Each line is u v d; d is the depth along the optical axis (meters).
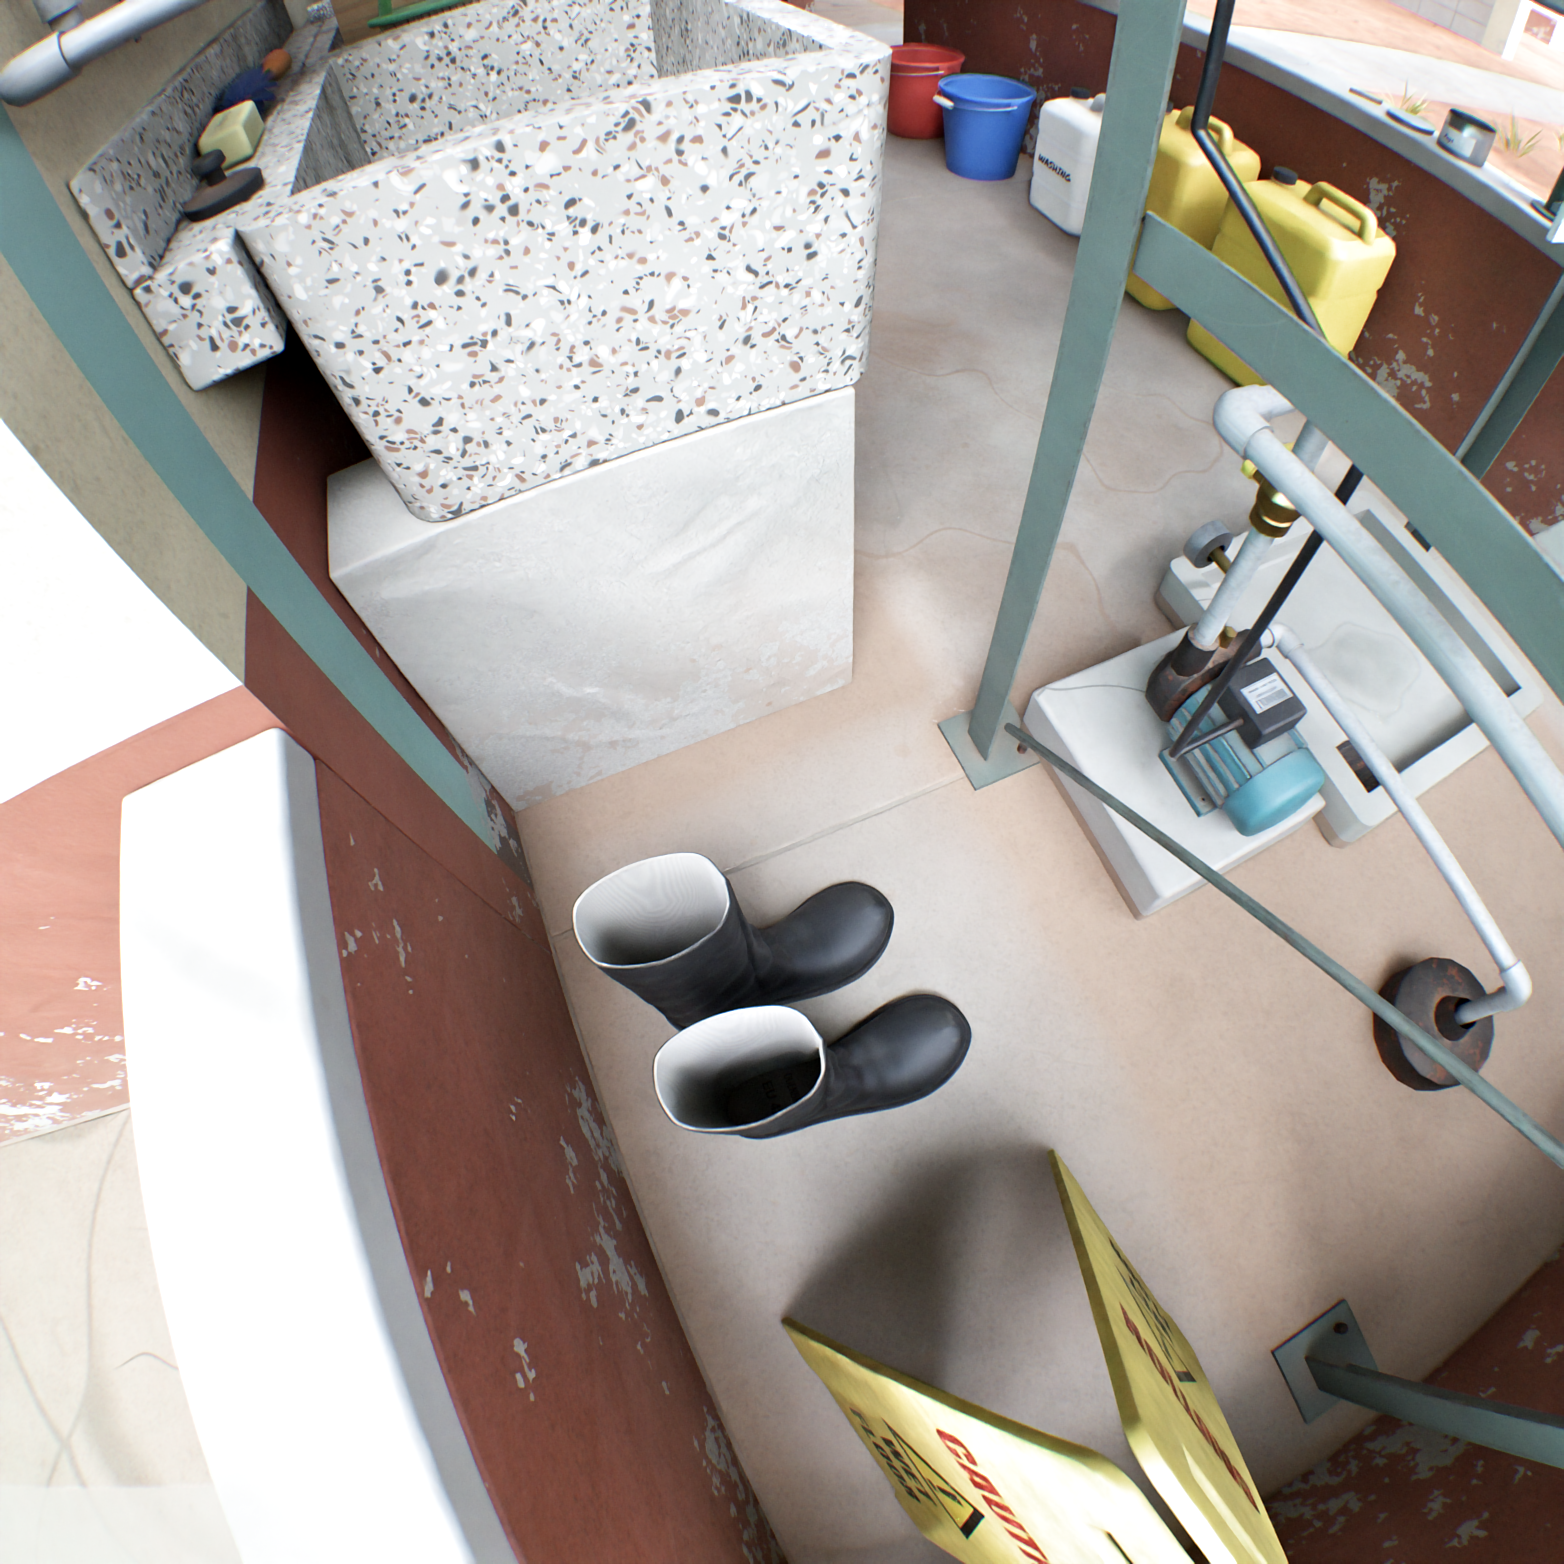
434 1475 0.257
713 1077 0.733
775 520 0.811
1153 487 1.314
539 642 0.817
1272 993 0.882
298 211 0.386
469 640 0.771
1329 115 1.139
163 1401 0.652
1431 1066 0.761
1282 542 1.135
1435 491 0.318
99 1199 0.786
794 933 0.889
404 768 0.682
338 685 0.587
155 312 0.386
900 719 1.106
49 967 0.549
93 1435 0.607
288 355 0.678
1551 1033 0.799
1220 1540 0.203
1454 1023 0.755
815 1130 0.848
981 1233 0.778
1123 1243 0.757
